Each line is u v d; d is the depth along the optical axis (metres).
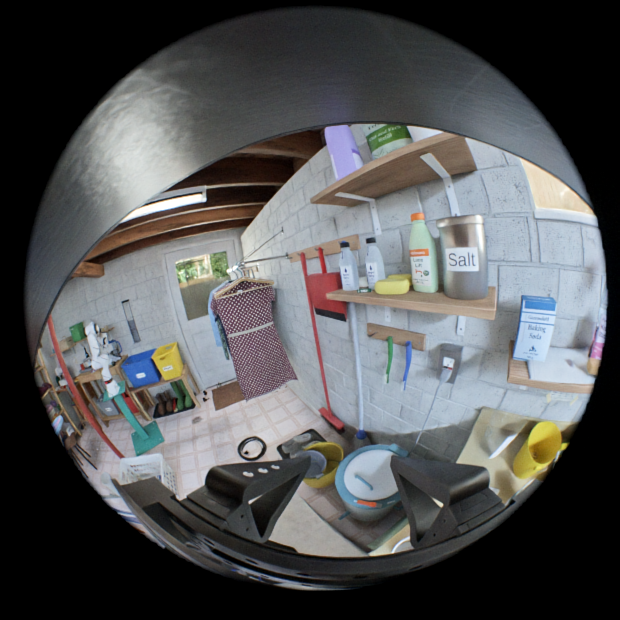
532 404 0.166
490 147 0.173
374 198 0.542
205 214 1.557
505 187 0.196
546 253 0.147
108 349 1.086
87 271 0.787
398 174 0.345
